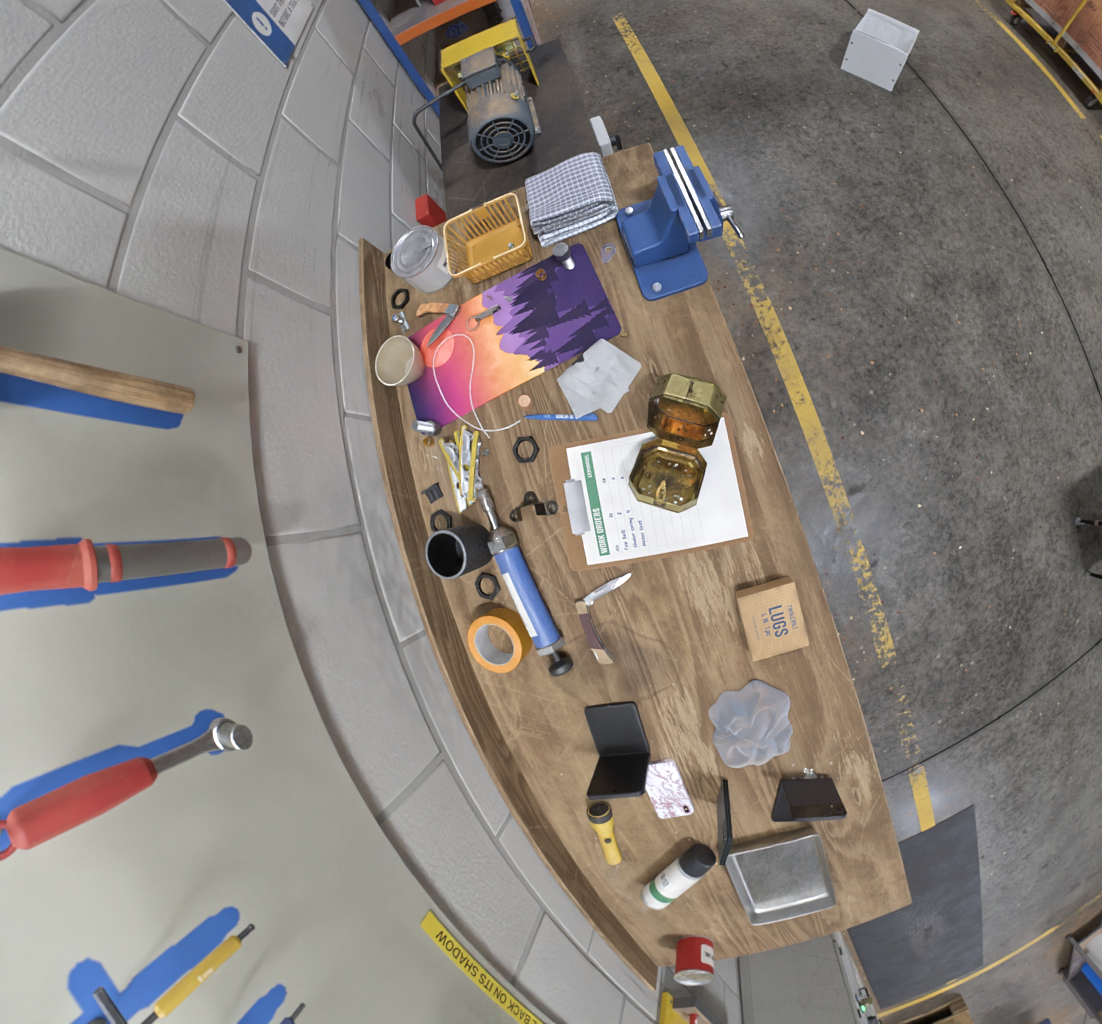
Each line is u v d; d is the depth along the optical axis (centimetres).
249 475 35.9
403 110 104.4
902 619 144.4
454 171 102.3
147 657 14.5
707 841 56.7
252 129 41.3
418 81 113.9
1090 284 165.1
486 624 61.6
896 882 50.9
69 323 13.0
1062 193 175.3
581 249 77.2
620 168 80.8
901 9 205.7
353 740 34.5
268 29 39.9
